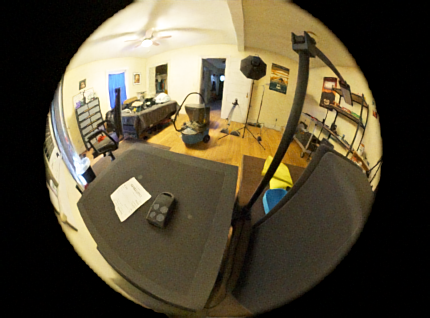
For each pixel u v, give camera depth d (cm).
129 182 18.6
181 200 17.8
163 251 9.5
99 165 116.2
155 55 246.7
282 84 227.6
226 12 53.8
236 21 66.8
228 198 19.1
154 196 17.5
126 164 23.2
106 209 11.6
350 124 61.1
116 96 75.0
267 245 11.0
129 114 164.4
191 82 297.3
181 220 14.6
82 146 129.0
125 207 13.7
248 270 10.1
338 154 6.3
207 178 22.9
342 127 85.9
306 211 7.1
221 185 21.6
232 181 22.7
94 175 88.8
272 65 204.3
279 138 257.1
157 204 15.1
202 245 11.5
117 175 19.5
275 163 14.8
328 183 5.3
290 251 5.7
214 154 174.4
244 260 14.5
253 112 306.3
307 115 163.9
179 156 28.5
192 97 327.2
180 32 122.3
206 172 24.4
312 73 151.6
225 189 20.9
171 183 20.8
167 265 7.7
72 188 21.6
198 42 192.5
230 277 11.2
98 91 136.9
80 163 67.7
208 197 19.0
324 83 114.8
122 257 5.7
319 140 152.1
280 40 99.3
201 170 24.8
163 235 11.8
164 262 8.0
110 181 17.4
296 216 8.5
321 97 142.9
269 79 233.5
